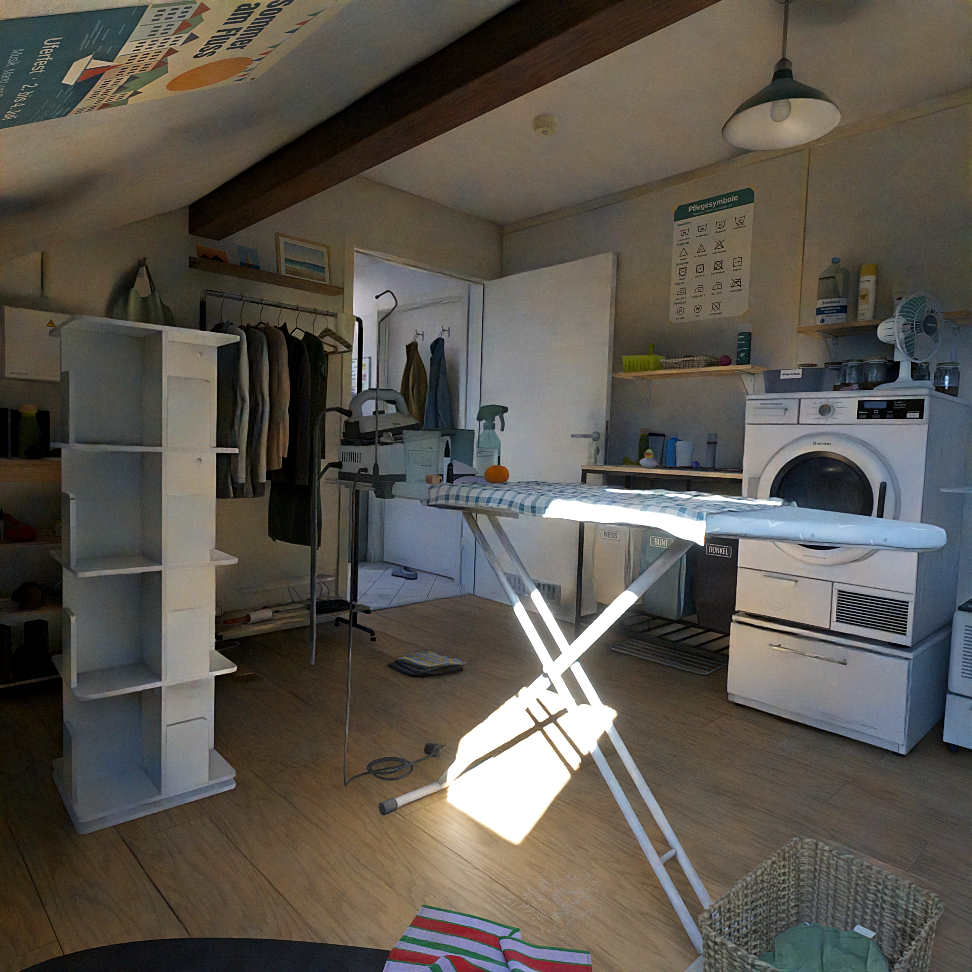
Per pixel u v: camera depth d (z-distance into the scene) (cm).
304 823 173.3
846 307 278.0
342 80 167.9
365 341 551.8
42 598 258.5
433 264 397.7
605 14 140.4
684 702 265.6
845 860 165.1
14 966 124.1
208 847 161.9
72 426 164.6
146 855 158.0
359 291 557.6
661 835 173.2
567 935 136.6
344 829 171.2
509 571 414.5
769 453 250.5
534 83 168.0
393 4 121.8
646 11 139.0
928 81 253.6
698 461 340.6
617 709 256.2
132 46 93.0
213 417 197.0
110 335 178.2
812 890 138.1
